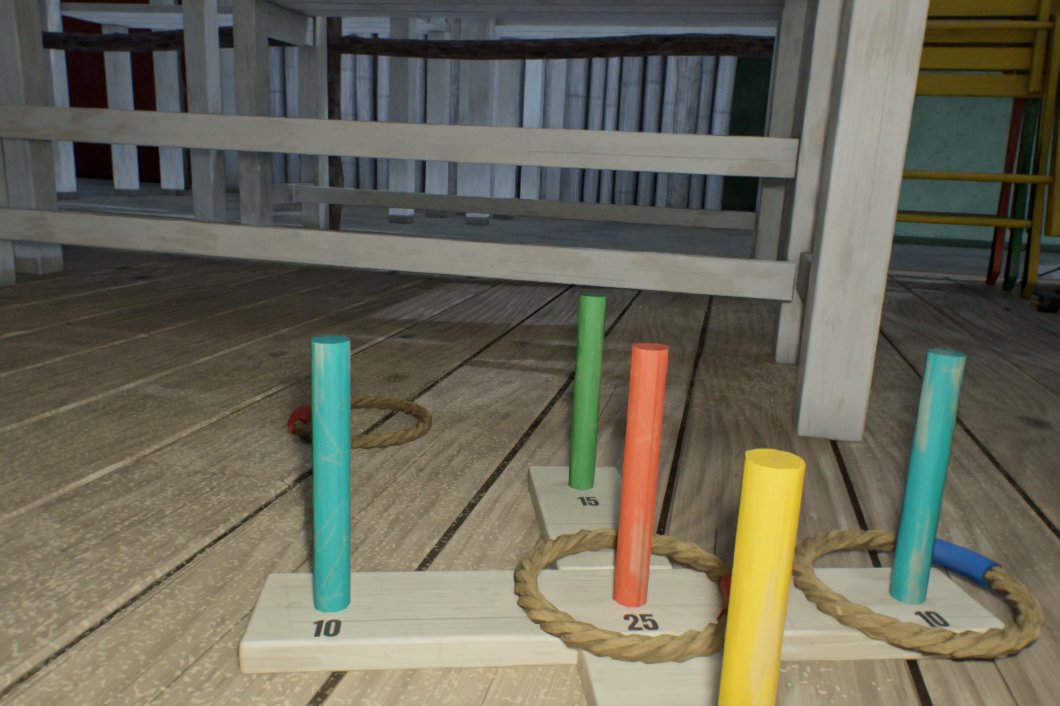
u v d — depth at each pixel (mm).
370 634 409
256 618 418
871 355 767
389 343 1104
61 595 464
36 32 1451
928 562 459
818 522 604
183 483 621
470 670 413
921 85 1873
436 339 1141
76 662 407
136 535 537
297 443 716
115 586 475
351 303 1379
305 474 659
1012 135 1940
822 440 789
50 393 824
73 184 3302
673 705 366
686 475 683
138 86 4742
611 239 2735
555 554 483
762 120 4824
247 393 852
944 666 437
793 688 410
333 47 2454
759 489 261
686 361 1082
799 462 264
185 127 1217
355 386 896
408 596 445
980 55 1847
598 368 581
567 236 2768
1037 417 904
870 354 767
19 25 1417
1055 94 1782
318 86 2323
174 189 3815
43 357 955
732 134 4880
